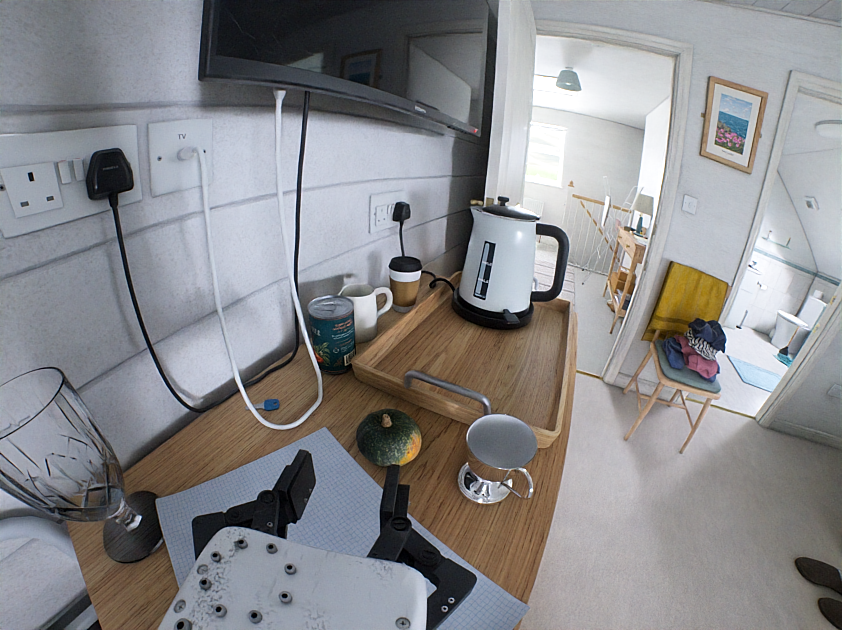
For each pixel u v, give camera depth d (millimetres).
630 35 854
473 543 234
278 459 302
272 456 304
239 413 353
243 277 395
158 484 223
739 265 1028
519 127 1023
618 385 1660
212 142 277
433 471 315
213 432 314
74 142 132
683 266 1182
